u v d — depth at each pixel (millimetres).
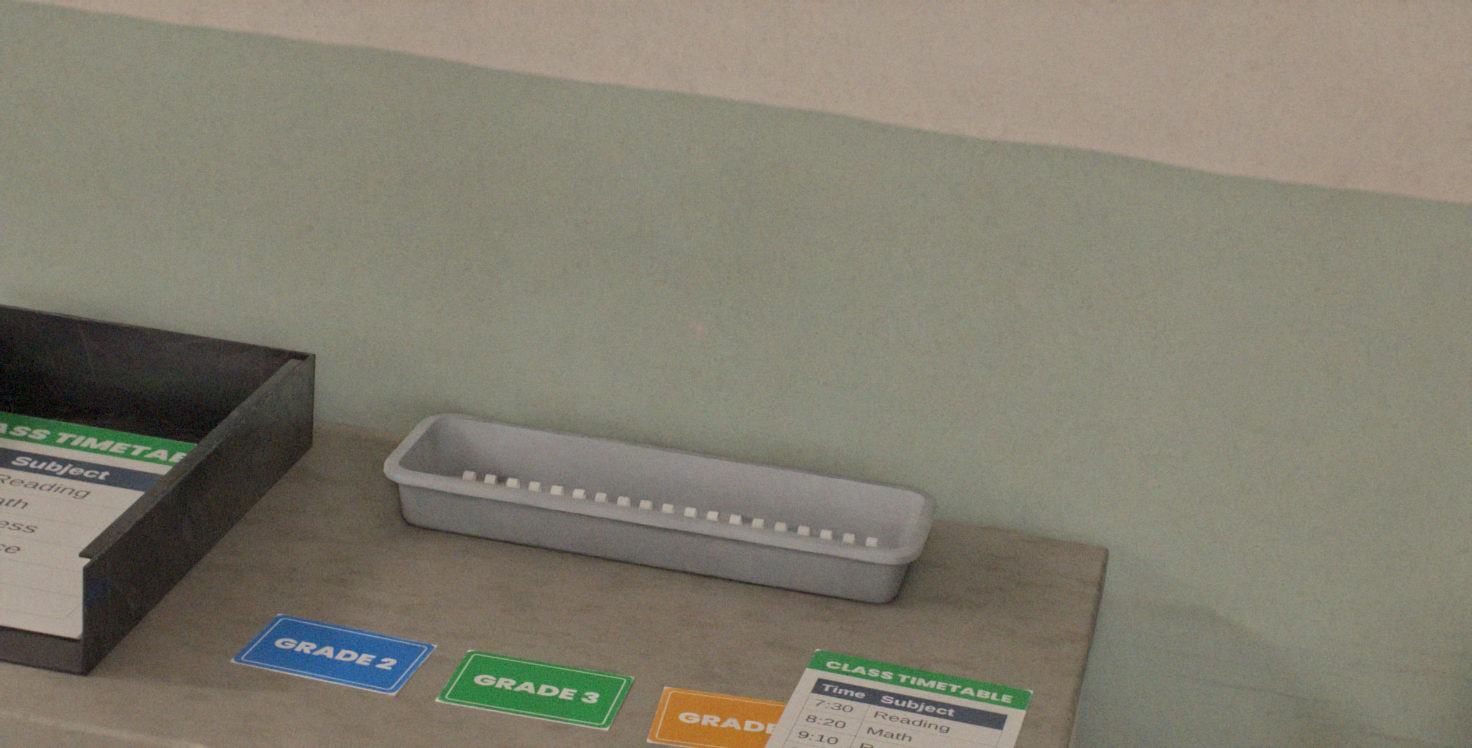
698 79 1773
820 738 1520
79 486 1731
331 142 1838
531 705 1527
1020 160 1748
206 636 1571
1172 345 1768
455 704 1522
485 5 1786
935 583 1723
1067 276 1767
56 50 1856
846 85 1755
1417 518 1774
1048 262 1767
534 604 1646
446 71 1806
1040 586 1732
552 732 1502
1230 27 1695
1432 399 1746
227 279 1887
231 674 1532
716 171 1791
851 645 1632
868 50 1745
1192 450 1789
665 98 1782
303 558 1677
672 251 1815
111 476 1749
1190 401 1778
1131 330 1771
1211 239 1741
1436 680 1807
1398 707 1819
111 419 1842
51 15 1848
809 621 1657
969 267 1778
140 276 1899
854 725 1537
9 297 1925
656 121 1788
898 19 1734
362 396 1895
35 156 1885
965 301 1786
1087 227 1754
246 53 1829
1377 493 1774
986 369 1799
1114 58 1715
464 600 1643
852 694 1572
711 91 1774
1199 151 1724
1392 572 1789
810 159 1776
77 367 1849
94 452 1782
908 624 1665
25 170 1890
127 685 1510
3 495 1709
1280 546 1798
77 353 1845
